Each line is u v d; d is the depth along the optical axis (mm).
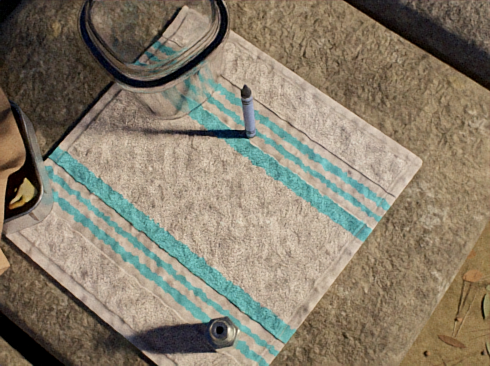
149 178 581
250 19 624
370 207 562
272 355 532
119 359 541
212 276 553
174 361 535
